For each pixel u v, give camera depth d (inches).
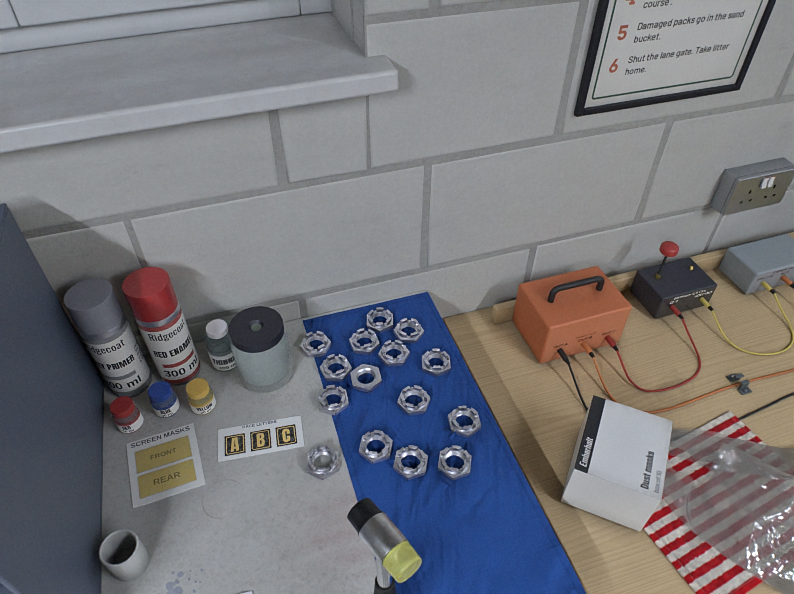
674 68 37.40
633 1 33.30
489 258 44.37
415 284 43.78
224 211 34.60
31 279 29.37
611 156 41.22
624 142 40.72
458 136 36.17
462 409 36.06
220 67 30.21
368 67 30.12
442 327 41.62
